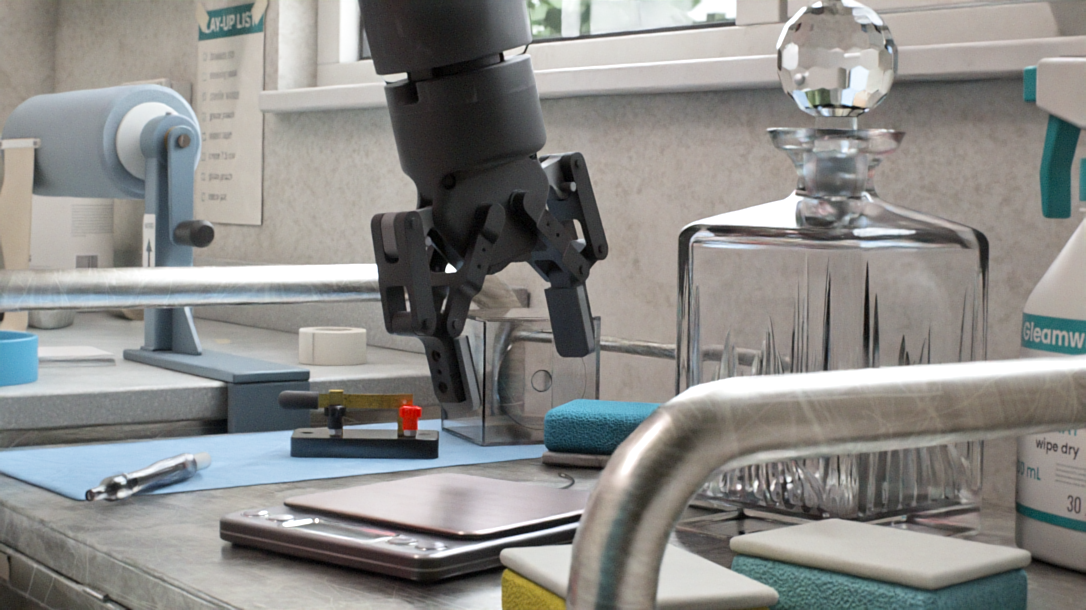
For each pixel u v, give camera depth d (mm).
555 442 1049
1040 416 590
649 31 1386
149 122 1409
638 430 514
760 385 527
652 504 500
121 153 1423
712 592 605
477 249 917
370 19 908
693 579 625
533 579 642
